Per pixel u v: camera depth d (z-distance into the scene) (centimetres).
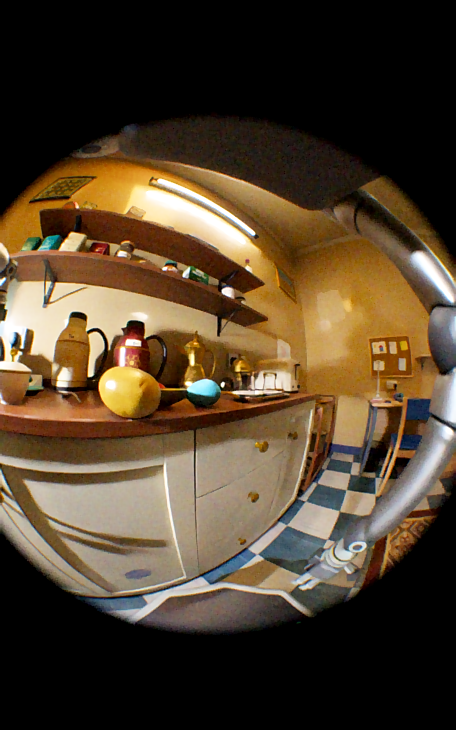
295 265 196.6
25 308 25.4
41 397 19.1
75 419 13.7
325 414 165.1
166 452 22.9
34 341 31.1
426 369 53.3
